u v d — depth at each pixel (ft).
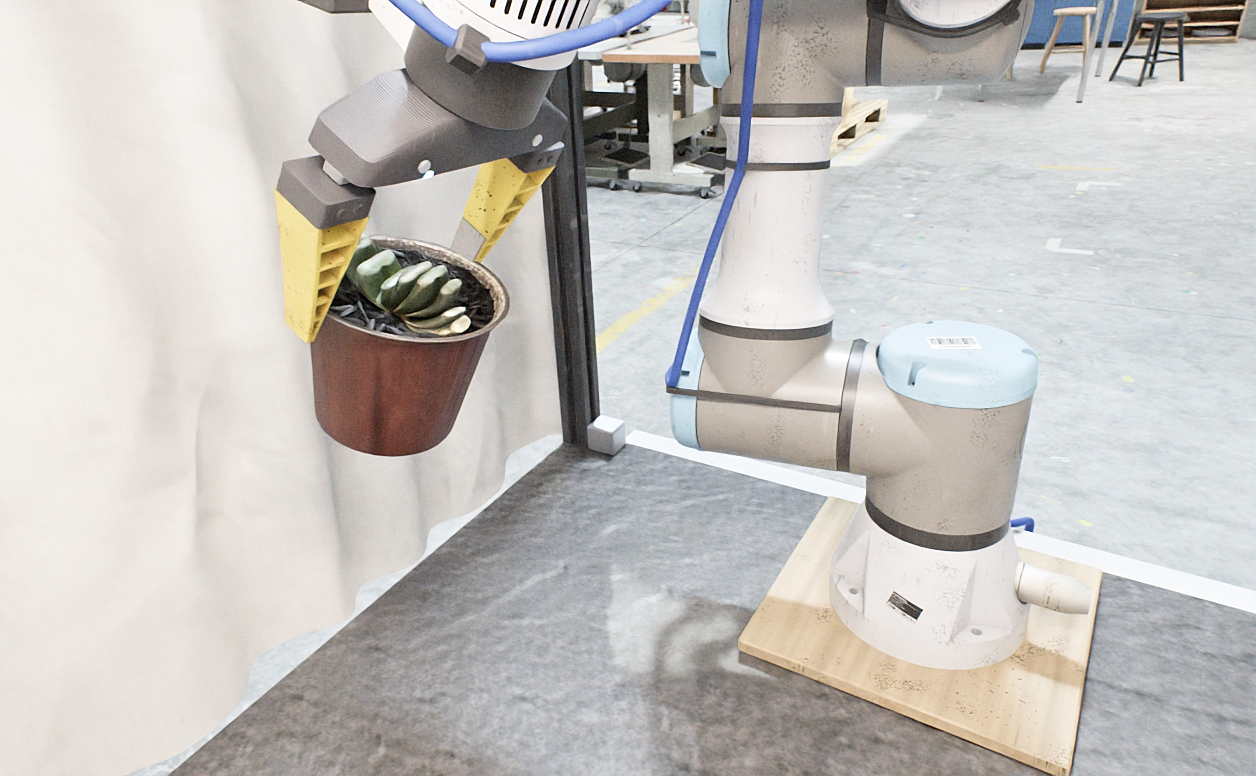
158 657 1.812
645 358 9.971
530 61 1.063
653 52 14.659
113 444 1.644
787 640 2.026
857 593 2.064
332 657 2.112
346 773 1.825
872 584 1.970
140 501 1.706
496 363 2.639
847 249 12.901
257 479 1.989
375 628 2.188
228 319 1.837
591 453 2.858
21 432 1.545
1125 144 17.129
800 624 2.069
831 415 1.840
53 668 1.712
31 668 1.681
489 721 1.913
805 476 2.695
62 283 1.521
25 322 1.497
